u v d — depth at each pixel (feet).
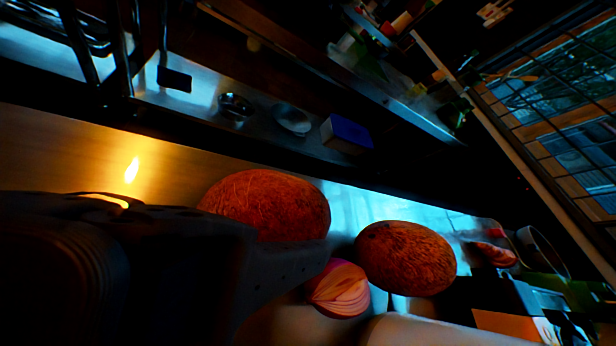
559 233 3.048
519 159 3.608
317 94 7.190
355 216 1.090
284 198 0.422
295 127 4.370
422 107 3.475
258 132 3.719
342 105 7.871
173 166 0.703
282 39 1.977
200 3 4.875
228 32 6.080
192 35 5.096
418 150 5.428
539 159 3.379
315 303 0.600
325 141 4.518
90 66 2.325
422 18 6.411
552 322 1.100
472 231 1.874
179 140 3.483
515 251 2.215
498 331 0.949
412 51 6.705
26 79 2.735
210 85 3.663
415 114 3.026
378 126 6.979
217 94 3.644
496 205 3.752
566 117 3.529
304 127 4.343
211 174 0.765
